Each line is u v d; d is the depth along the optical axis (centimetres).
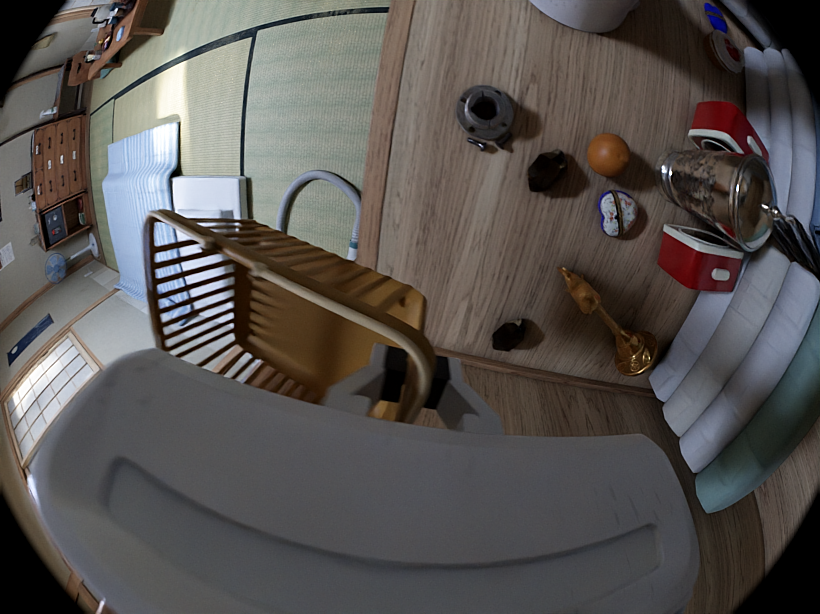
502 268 34.0
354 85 88.2
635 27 14.2
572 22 16.5
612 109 21.3
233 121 101.5
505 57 21.7
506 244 32.4
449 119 26.7
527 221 30.5
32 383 54.3
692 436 20.8
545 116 24.1
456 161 28.9
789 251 14.4
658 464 6.0
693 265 20.0
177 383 5.8
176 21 66.9
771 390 10.3
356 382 9.0
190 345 141.1
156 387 5.3
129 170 120.3
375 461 5.7
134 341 127.5
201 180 112.1
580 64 19.8
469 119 24.6
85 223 158.6
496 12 18.8
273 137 103.6
